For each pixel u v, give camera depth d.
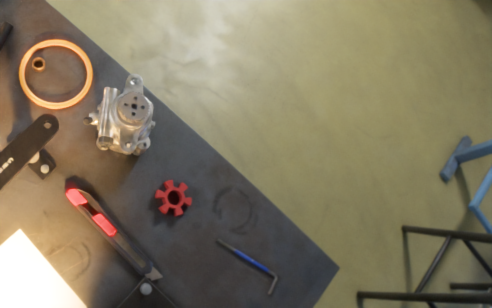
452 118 1.578
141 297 0.580
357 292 1.371
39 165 0.646
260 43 1.705
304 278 0.586
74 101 0.678
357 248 1.426
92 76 0.697
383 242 1.427
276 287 0.584
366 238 1.436
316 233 1.452
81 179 0.644
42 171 0.641
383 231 1.441
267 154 1.554
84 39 0.719
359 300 1.364
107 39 1.720
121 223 0.622
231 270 0.595
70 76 0.698
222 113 1.610
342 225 1.457
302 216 1.474
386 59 1.674
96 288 0.593
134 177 0.643
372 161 1.531
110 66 0.703
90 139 0.664
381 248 1.420
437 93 1.618
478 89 1.619
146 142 0.611
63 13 1.762
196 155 0.652
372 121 1.585
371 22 1.734
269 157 1.550
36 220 0.626
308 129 1.581
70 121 0.674
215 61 1.681
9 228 0.623
